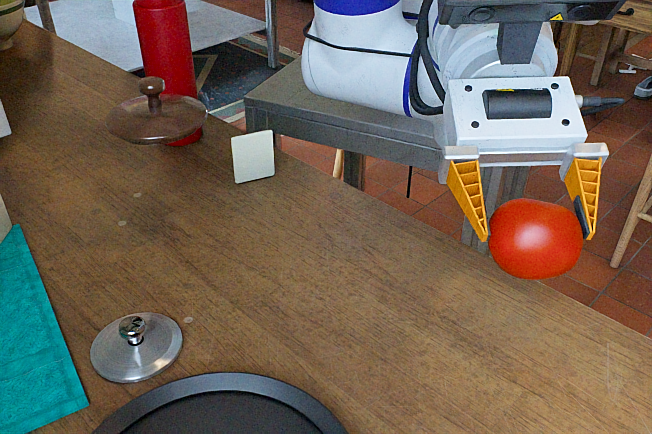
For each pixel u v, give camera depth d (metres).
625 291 1.846
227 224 0.591
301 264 0.542
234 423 0.390
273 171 0.659
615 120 2.772
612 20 1.982
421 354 0.458
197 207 0.614
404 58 0.651
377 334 0.474
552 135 0.447
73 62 0.928
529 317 0.489
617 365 0.449
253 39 3.614
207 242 0.568
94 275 0.530
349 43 0.656
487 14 0.422
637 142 2.604
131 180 0.655
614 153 2.527
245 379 0.412
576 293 1.839
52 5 3.396
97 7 3.367
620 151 2.541
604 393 0.429
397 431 0.403
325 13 0.647
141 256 0.551
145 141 0.486
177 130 0.493
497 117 0.456
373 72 0.667
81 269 0.536
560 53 3.450
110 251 0.557
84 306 0.499
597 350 0.461
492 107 0.453
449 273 0.533
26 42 0.998
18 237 0.567
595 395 0.427
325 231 0.582
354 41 0.653
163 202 0.621
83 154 0.701
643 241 2.046
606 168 2.430
